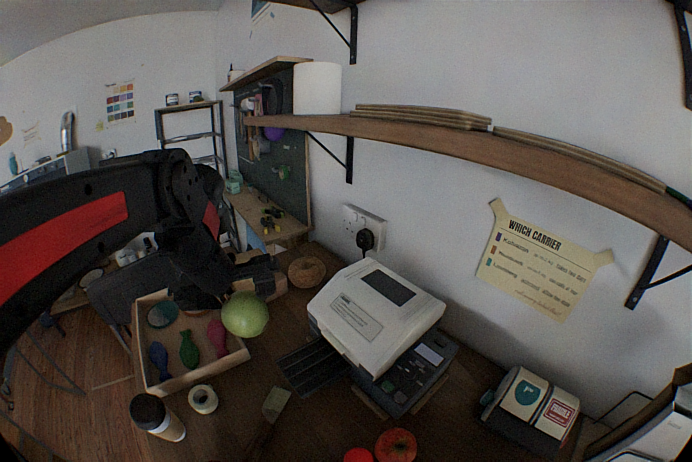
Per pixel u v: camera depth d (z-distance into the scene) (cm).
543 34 21.0
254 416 30.3
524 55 25.0
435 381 36.9
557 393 22.0
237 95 119.5
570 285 27.5
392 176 54.1
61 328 84.7
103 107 115.5
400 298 40.1
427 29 35.8
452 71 35.6
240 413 30.3
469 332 46.4
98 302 63.9
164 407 21.0
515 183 33.1
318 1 43.3
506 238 36.3
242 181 129.0
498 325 40.3
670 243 11.8
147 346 37.3
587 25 14.5
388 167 54.3
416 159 47.8
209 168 25.6
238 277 29.3
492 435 25.1
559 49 20.1
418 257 54.0
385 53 45.1
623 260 19.5
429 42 36.6
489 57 29.6
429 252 51.1
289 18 68.0
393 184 54.5
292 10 65.4
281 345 45.6
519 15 22.4
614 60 13.7
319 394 35.9
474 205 40.2
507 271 37.2
